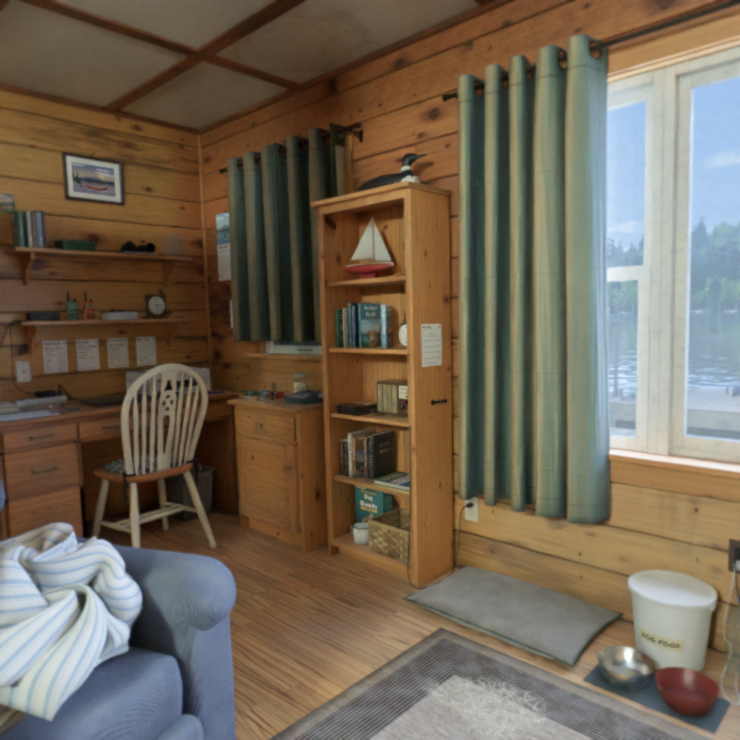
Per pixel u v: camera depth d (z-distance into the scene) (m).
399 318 2.869
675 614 1.891
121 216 3.617
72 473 2.894
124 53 2.799
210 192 3.941
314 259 3.086
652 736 1.639
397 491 2.656
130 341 3.693
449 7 2.459
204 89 3.261
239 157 3.691
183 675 1.356
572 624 2.118
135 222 3.682
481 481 2.583
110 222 3.571
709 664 1.975
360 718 1.747
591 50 2.079
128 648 1.357
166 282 3.802
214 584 1.381
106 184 3.536
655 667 1.957
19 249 3.044
